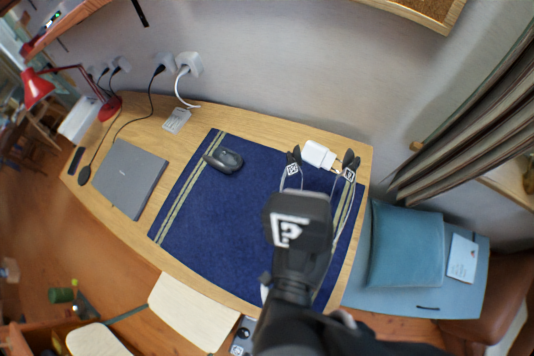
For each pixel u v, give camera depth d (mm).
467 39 164
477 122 163
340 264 396
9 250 1014
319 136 549
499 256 639
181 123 587
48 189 1399
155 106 661
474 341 350
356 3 228
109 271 1042
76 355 180
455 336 511
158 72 507
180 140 576
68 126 756
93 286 977
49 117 2107
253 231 443
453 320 563
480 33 137
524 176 341
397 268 498
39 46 237
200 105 612
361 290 562
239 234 441
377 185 799
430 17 174
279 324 89
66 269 1016
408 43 246
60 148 1608
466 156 207
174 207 478
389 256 521
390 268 505
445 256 559
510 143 127
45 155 1663
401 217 571
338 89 436
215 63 496
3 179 1651
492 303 403
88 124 738
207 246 432
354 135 570
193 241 438
